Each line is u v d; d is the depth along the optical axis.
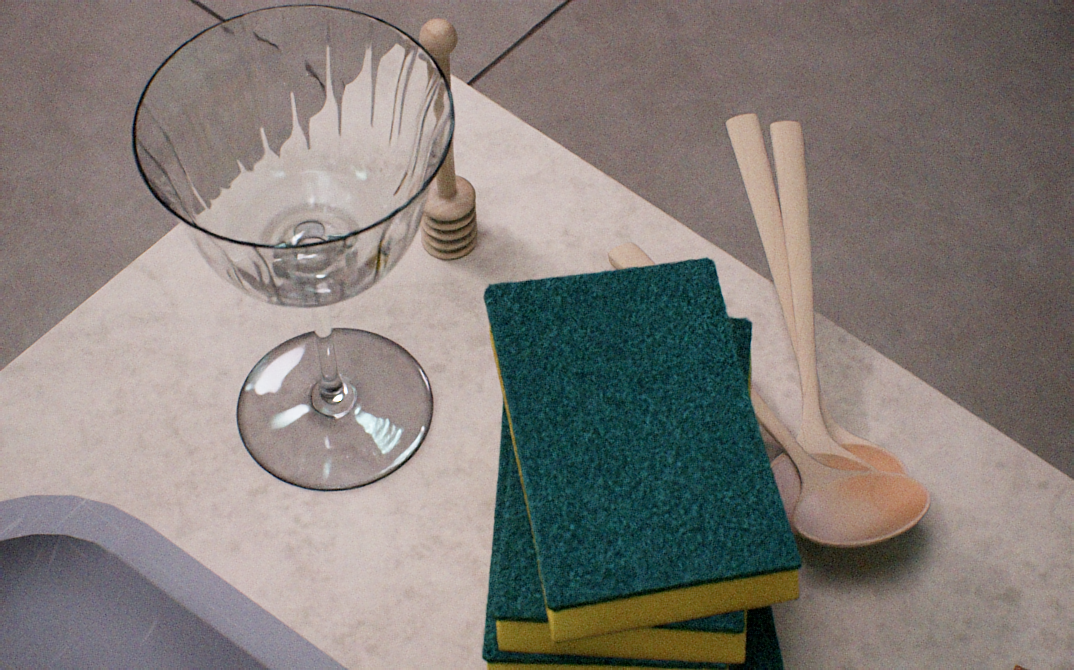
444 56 0.744
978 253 1.748
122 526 0.731
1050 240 1.754
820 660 0.722
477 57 1.876
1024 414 1.660
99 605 0.730
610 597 0.632
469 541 0.751
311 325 0.803
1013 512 0.753
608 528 0.644
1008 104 1.836
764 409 0.756
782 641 0.727
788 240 0.785
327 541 0.752
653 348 0.680
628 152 1.813
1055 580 0.738
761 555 0.638
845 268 1.741
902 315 1.714
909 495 0.724
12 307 1.734
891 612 0.732
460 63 1.872
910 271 1.739
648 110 1.839
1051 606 0.732
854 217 1.770
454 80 0.870
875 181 1.791
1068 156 1.803
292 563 0.747
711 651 0.665
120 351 0.798
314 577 0.744
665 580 0.634
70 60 1.883
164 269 0.819
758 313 0.803
